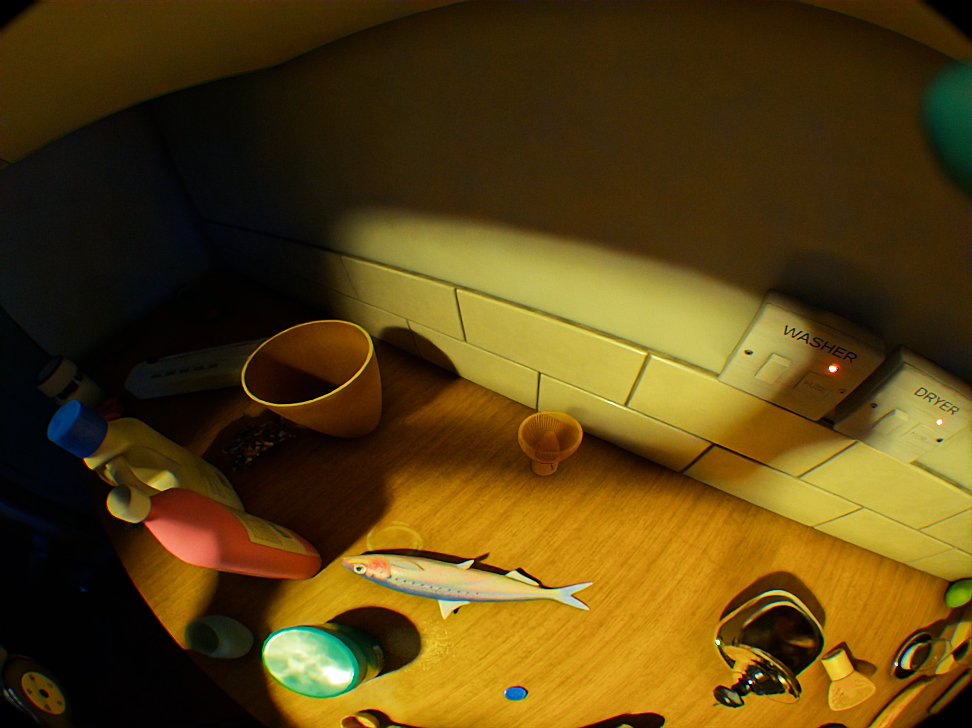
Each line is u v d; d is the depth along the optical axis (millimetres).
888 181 93
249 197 522
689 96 129
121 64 70
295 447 468
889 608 173
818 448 236
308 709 188
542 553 344
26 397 656
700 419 309
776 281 185
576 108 172
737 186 157
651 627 261
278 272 684
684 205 188
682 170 170
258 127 349
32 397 677
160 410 533
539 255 293
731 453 314
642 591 295
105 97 108
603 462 422
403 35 166
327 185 376
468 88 193
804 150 115
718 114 129
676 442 356
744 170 147
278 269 674
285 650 203
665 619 265
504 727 180
